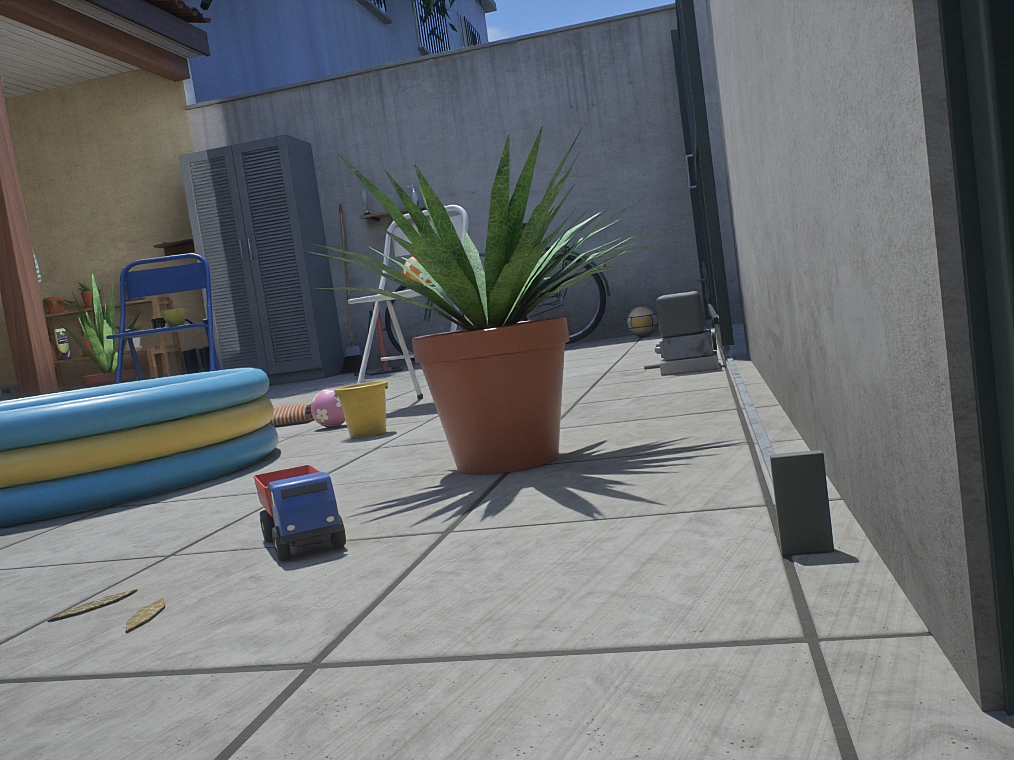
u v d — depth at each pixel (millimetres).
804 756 619
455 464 2028
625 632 887
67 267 7618
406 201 1740
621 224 6599
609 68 6491
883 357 846
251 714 820
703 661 796
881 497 948
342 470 2180
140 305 7512
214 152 6729
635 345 5430
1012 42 536
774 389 2363
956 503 644
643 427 2188
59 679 988
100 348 5360
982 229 591
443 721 751
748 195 2461
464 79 6722
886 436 879
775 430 1891
